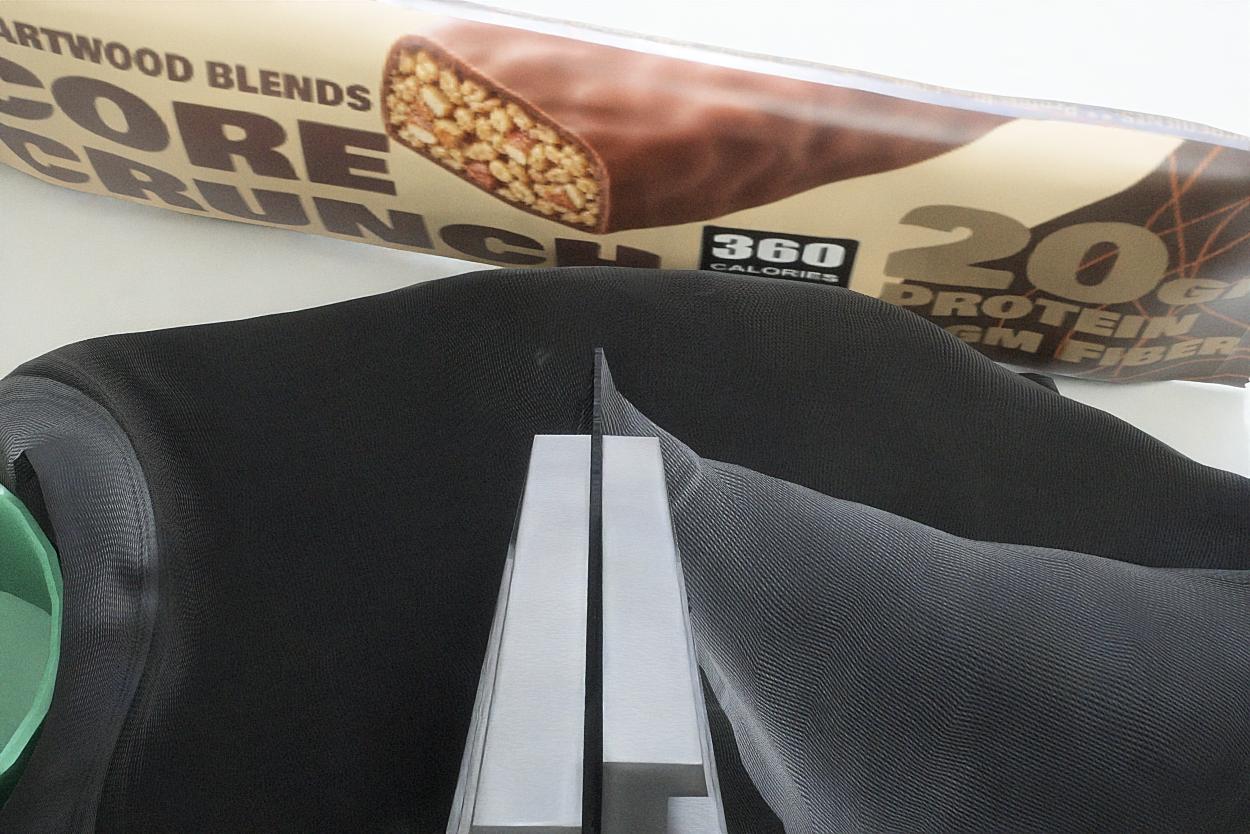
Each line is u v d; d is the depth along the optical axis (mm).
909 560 207
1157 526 244
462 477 260
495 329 255
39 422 225
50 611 257
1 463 235
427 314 262
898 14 303
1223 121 297
